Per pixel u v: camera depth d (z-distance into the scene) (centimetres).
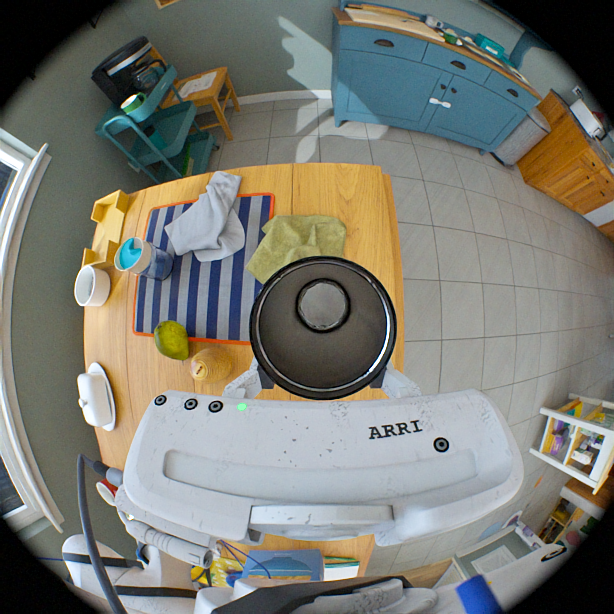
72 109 33.8
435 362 112.3
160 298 43.9
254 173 45.1
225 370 39.0
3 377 24.8
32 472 24.6
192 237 43.6
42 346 48.6
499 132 85.0
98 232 46.3
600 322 99.5
